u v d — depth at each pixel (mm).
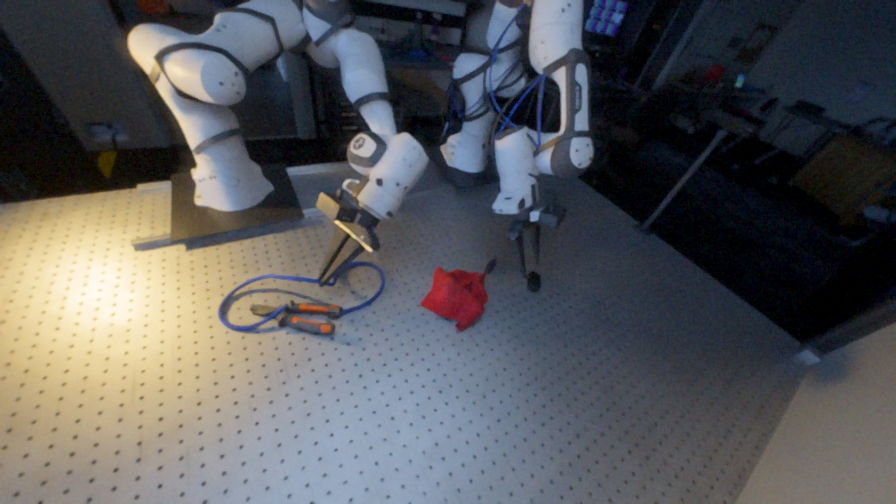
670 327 842
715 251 2778
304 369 579
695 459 599
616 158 3946
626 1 3253
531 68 3120
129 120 2111
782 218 3627
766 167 5008
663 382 711
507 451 546
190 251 716
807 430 595
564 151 627
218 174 738
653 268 1021
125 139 2186
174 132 2373
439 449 528
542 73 673
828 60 5393
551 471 537
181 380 525
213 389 525
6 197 987
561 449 566
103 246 680
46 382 485
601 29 3334
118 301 600
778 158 5577
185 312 611
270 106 3112
